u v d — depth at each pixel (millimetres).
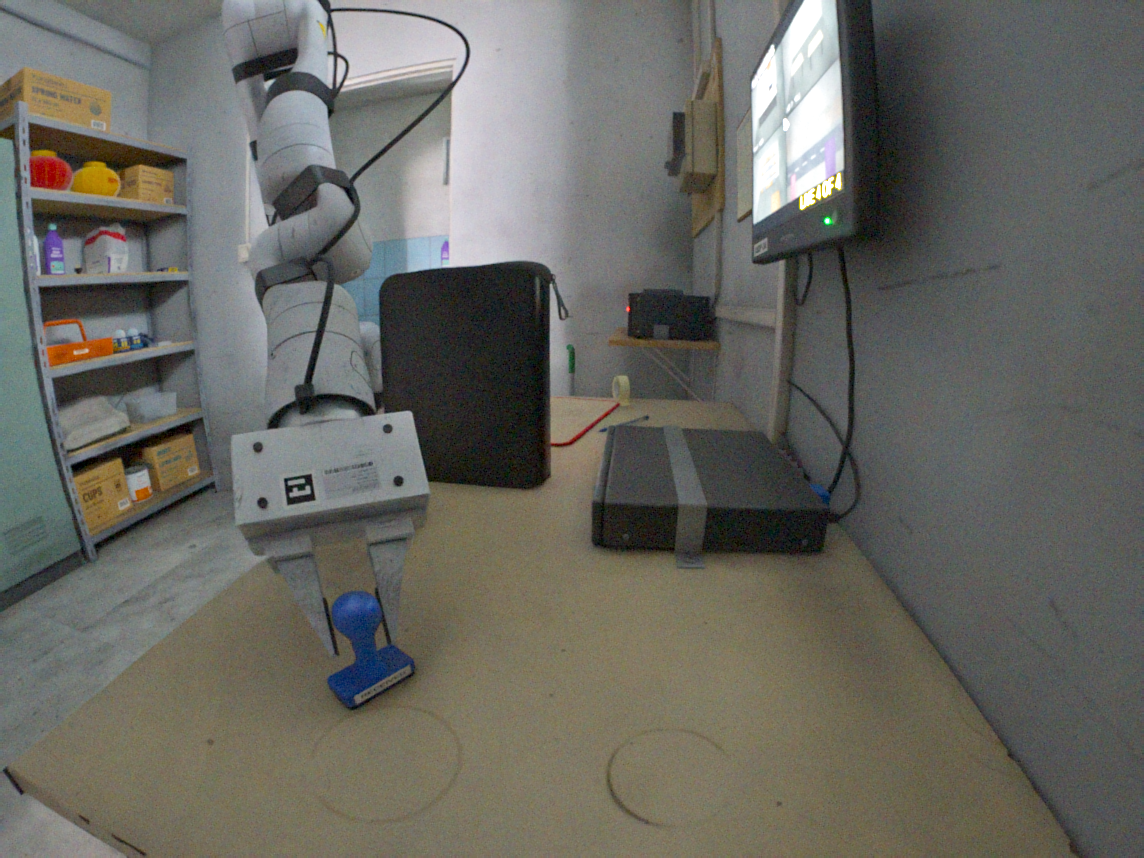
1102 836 123
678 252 1910
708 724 242
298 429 269
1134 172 128
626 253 1936
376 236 3630
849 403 460
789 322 663
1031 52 168
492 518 500
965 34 215
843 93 285
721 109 1096
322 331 267
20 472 1283
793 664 284
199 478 2360
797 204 419
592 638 319
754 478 479
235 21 326
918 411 344
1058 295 186
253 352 2247
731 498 430
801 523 411
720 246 1254
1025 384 218
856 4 248
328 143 366
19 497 1278
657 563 415
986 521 252
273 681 256
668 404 1048
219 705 228
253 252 326
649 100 1729
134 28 1583
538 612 347
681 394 2081
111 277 1637
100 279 1580
